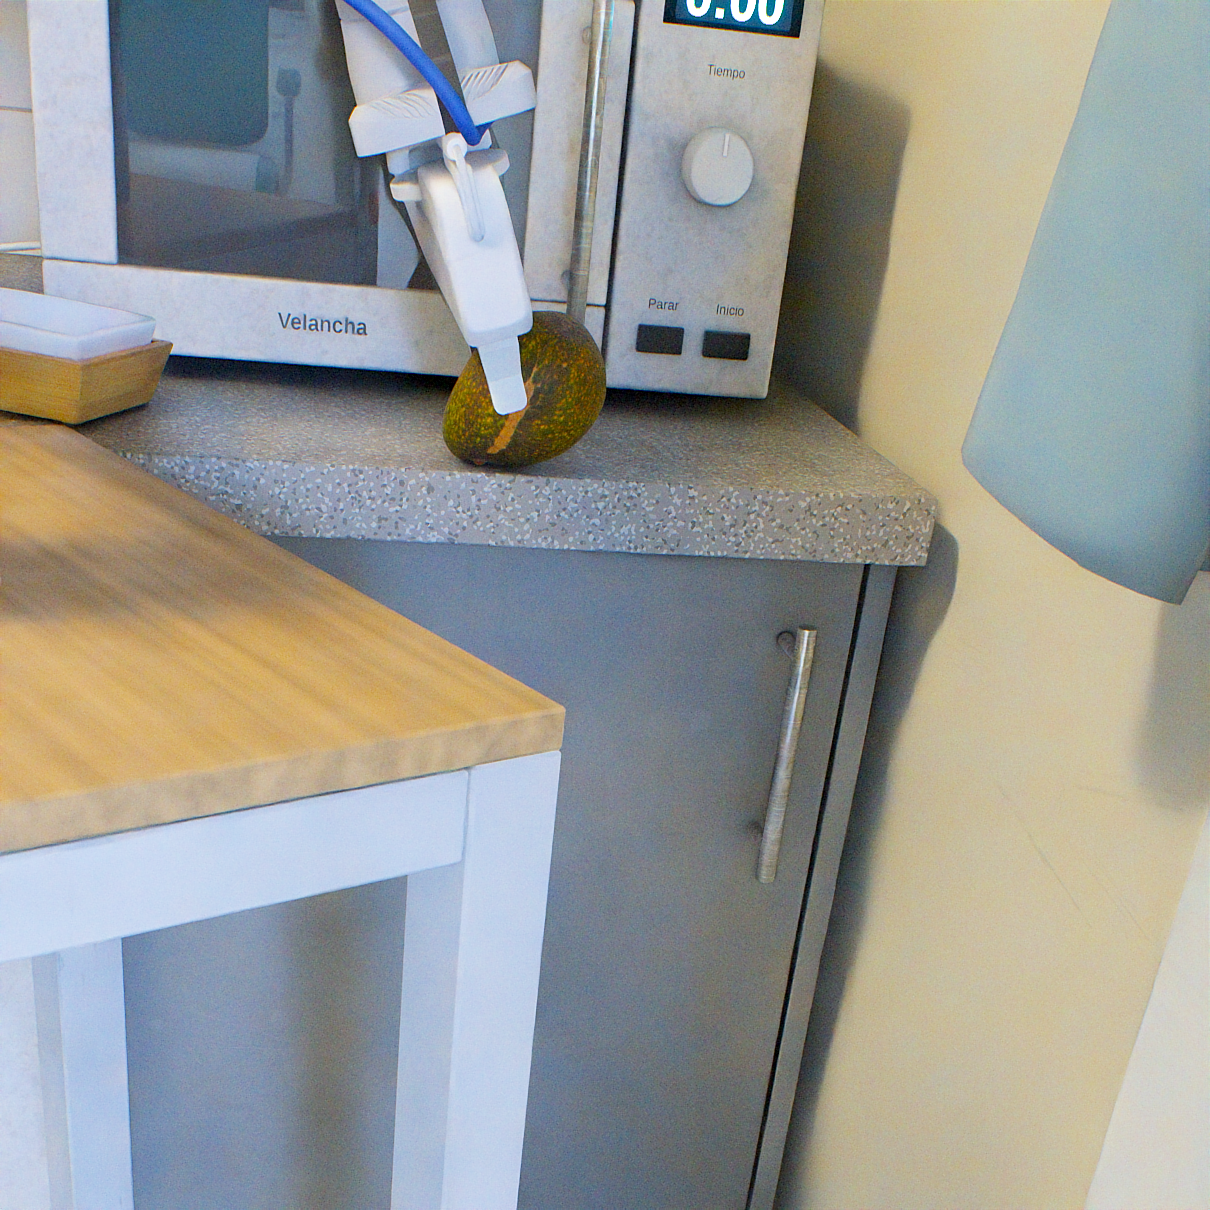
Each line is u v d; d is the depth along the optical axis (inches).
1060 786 38.86
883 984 48.90
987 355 41.72
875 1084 49.66
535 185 43.21
